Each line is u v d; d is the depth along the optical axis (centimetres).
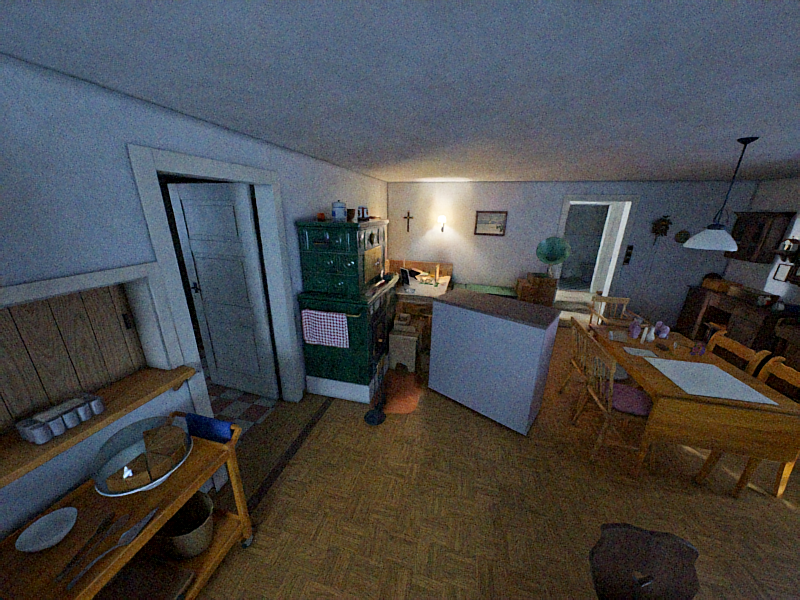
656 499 183.3
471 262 489.0
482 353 238.9
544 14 65.4
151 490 114.0
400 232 504.0
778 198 342.8
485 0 61.4
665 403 170.3
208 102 125.2
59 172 101.4
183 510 144.0
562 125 149.6
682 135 164.7
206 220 231.9
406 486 188.9
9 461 93.5
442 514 172.0
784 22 66.7
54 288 101.6
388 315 312.5
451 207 470.2
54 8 66.3
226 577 141.1
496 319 223.4
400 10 64.9
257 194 212.2
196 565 129.2
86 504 108.3
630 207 408.7
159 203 133.6
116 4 64.6
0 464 92.3
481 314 231.2
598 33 72.0
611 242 608.4
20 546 90.9
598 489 189.2
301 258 251.1
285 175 222.4
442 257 498.8
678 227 402.8
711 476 200.0
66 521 100.6
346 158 261.5
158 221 133.9
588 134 166.1
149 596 118.2
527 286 432.5
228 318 257.6
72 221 105.8
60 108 100.2
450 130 162.8
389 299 309.4
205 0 62.8
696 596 137.1
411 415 253.9
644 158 236.4
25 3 64.8
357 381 264.4
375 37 75.4
